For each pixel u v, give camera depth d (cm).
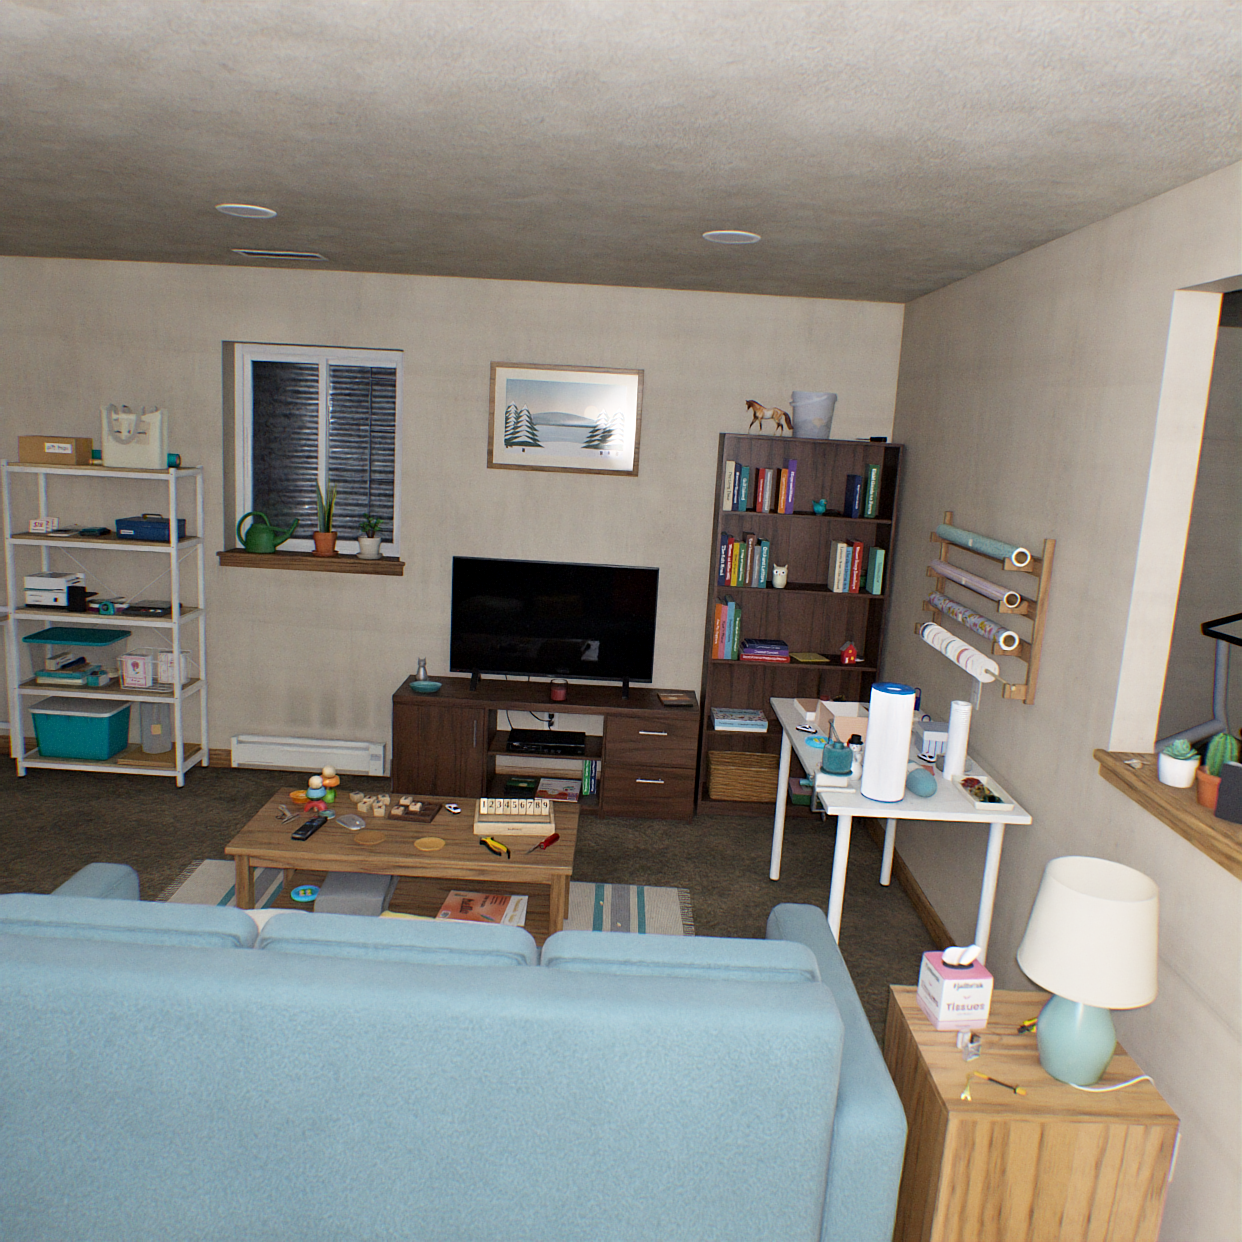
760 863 433.6
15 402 478.1
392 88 197.2
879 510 480.9
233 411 492.1
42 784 471.9
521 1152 185.5
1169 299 235.0
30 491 485.9
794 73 176.5
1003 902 313.9
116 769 476.6
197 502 482.7
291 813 347.4
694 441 480.3
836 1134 185.2
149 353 473.8
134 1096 183.1
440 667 500.9
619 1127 183.7
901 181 246.3
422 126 222.8
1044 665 294.5
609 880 409.3
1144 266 247.5
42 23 169.1
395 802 363.1
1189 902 213.4
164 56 183.9
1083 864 206.0
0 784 468.4
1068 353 289.2
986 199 258.5
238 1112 183.5
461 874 322.7
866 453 478.9
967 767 331.1
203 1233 188.2
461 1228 187.9
